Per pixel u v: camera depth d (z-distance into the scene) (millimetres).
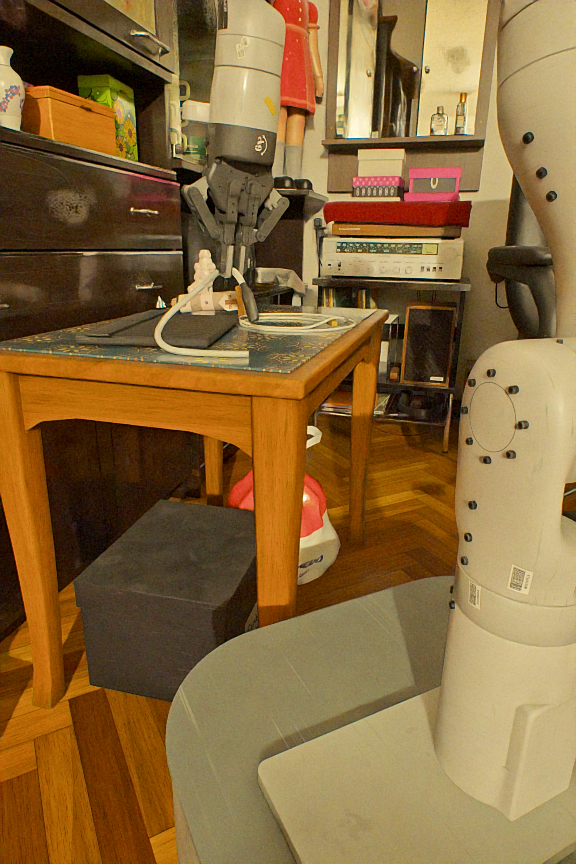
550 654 357
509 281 1067
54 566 822
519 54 309
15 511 761
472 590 373
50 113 945
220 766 439
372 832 382
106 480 1165
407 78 2076
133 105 1244
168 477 1431
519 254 853
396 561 1287
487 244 2175
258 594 693
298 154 2124
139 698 887
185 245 1490
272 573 672
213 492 1423
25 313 897
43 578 802
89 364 635
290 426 600
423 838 379
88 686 909
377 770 427
